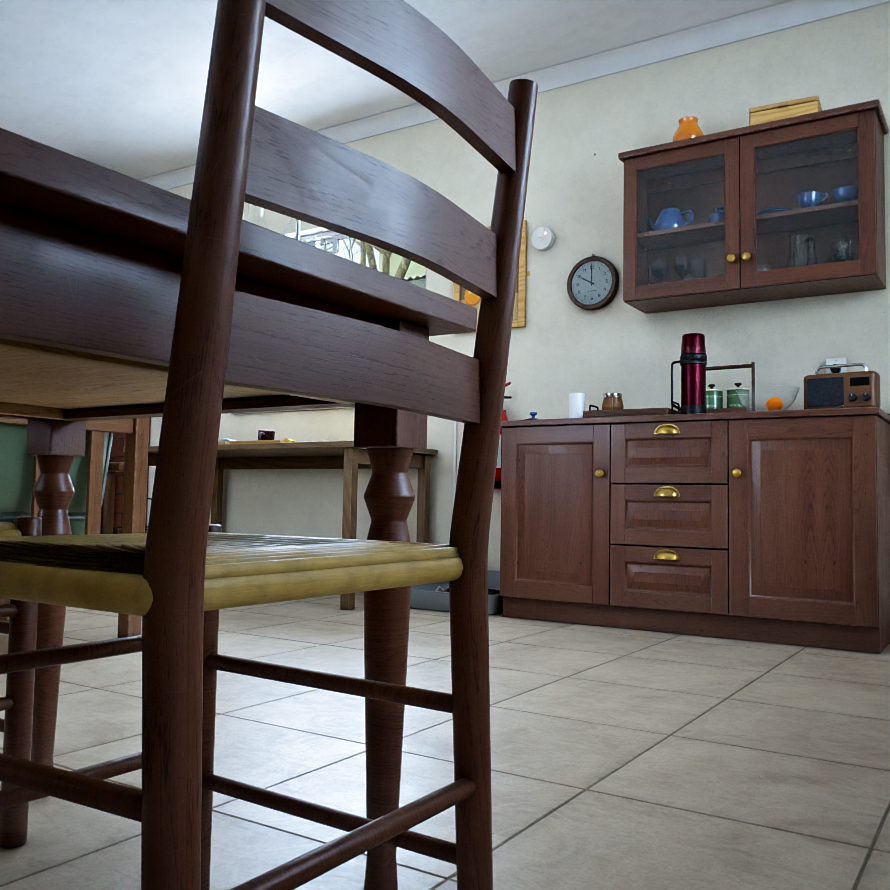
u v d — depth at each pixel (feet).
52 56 14.055
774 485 10.657
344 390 2.140
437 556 2.663
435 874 3.883
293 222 17.216
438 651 9.634
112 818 4.481
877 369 11.455
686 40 13.059
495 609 12.878
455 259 2.497
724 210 11.754
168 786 1.745
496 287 2.772
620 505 11.690
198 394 1.786
